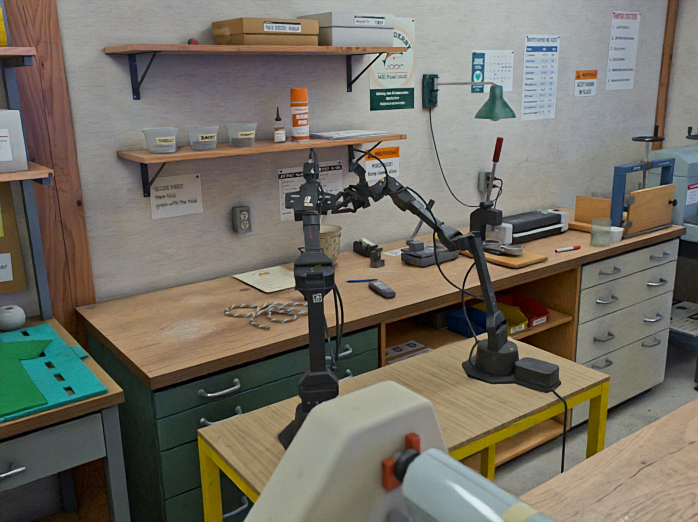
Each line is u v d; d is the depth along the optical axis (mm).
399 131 3051
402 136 2715
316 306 1629
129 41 2273
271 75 2611
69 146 2211
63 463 1668
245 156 2614
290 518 869
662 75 4189
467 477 826
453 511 803
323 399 1696
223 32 2347
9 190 2104
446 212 3336
